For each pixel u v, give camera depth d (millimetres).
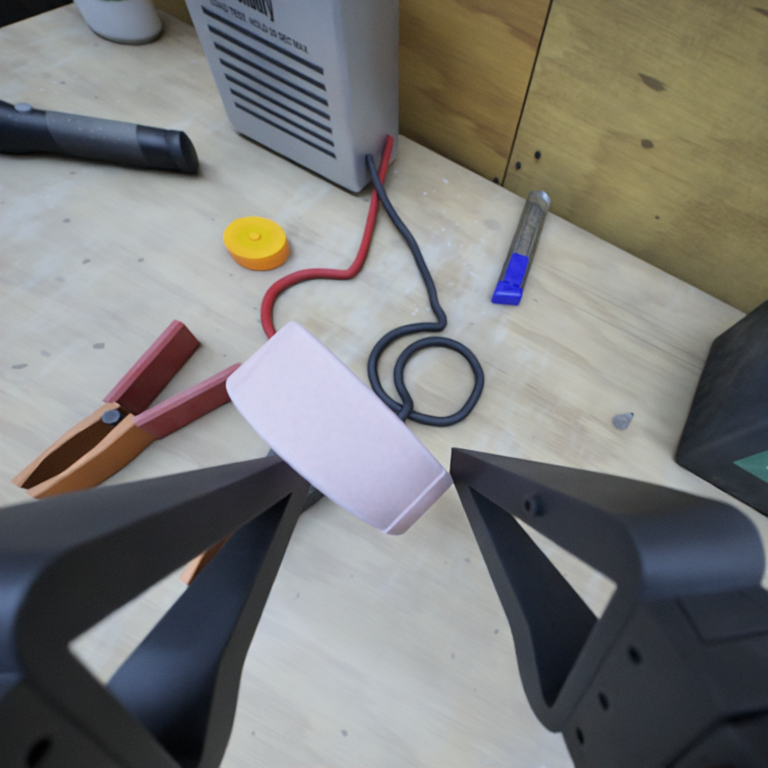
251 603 67
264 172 321
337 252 302
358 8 229
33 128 265
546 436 272
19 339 231
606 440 279
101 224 273
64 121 266
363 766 183
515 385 284
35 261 253
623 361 312
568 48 275
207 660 56
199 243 282
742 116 263
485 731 197
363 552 220
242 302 269
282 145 315
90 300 249
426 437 255
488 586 225
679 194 318
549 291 328
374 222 314
